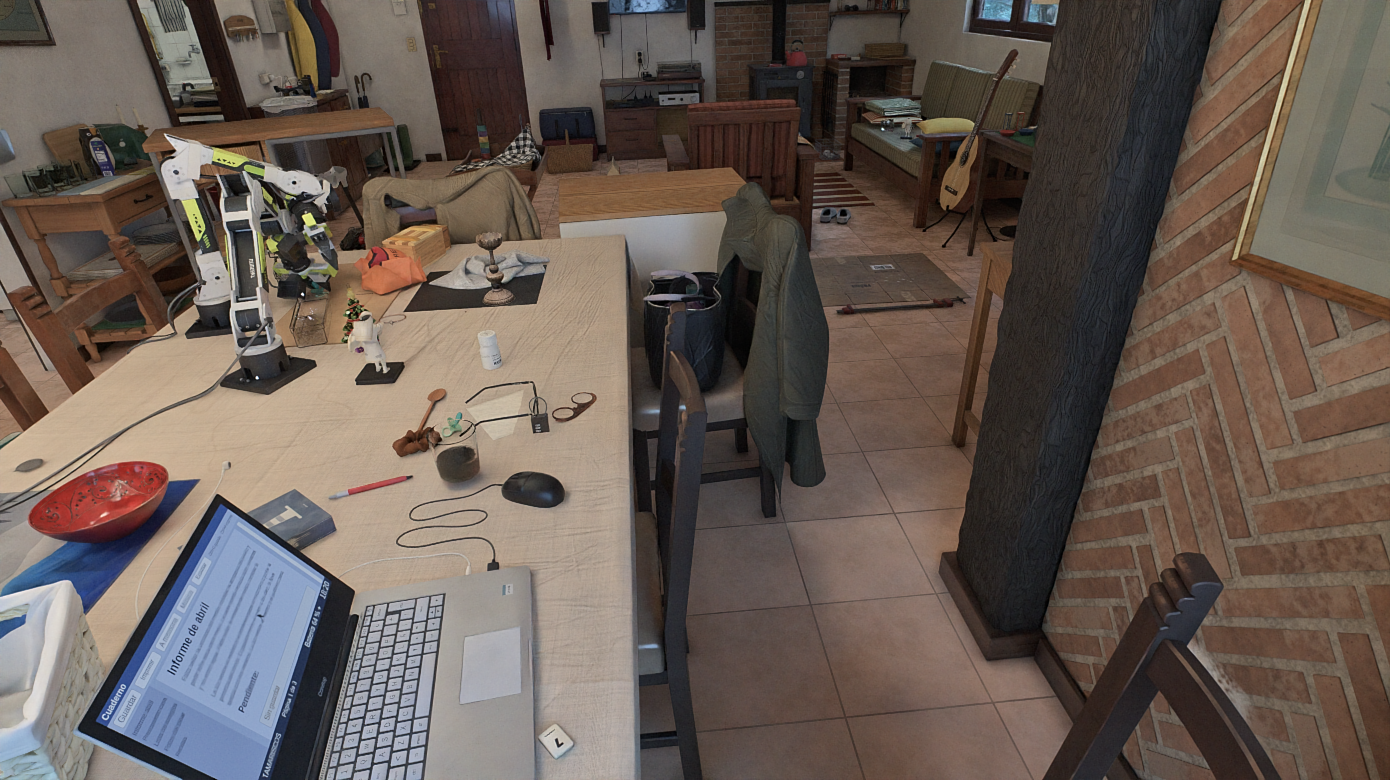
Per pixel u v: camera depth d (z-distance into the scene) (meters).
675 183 2.994
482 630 0.936
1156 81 1.168
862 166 6.649
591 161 6.782
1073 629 1.649
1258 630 1.129
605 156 7.420
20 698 0.842
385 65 7.018
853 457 2.598
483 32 6.962
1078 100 1.312
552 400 1.484
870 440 2.690
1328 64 0.939
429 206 2.478
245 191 1.690
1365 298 0.907
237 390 1.568
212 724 0.705
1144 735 1.421
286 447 1.361
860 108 7.584
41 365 3.491
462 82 7.160
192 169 1.693
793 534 2.246
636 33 7.070
